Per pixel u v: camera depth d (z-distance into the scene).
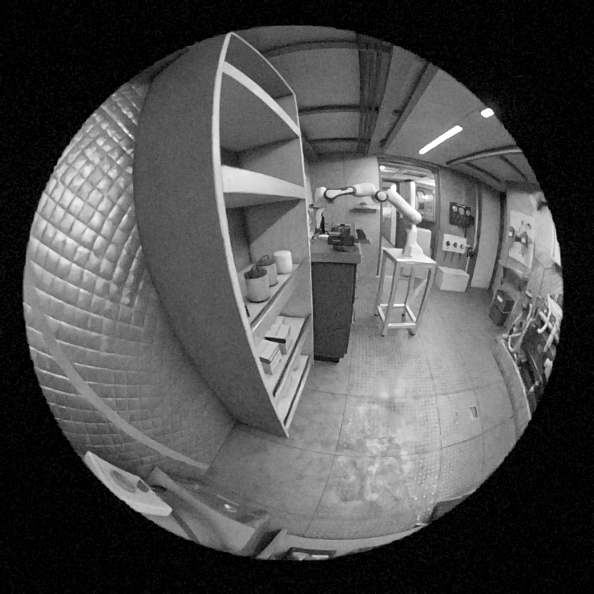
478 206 1.393
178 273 0.361
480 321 1.286
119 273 0.312
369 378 1.117
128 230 0.318
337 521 0.225
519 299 0.722
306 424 0.867
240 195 0.338
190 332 0.471
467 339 1.145
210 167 0.217
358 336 1.548
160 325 0.469
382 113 0.615
